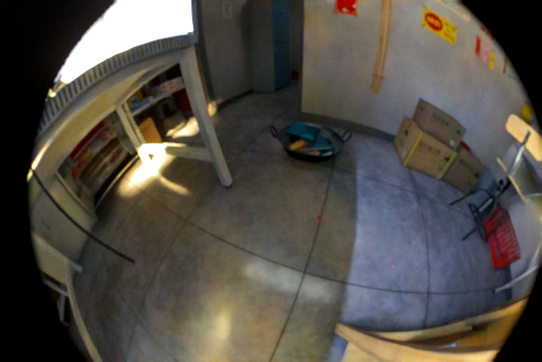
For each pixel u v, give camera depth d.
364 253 0.522
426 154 0.723
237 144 1.010
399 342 0.114
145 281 0.399
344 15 0.430
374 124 1.046
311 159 0.766
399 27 0.331
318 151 0.852
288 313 0.398
